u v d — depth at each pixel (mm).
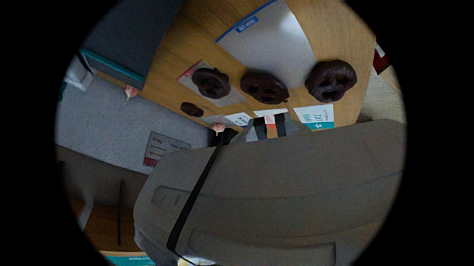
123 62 136
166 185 69
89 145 239
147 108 416
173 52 170
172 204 57
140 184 398
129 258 163
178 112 503
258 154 62
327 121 263
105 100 281
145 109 410
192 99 353
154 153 441
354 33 56
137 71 165
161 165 92
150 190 70
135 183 382
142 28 79
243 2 77
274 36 113
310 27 81
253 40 129
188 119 560
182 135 539
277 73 179
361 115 1152
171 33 128
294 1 60
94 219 168
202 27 118
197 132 597
